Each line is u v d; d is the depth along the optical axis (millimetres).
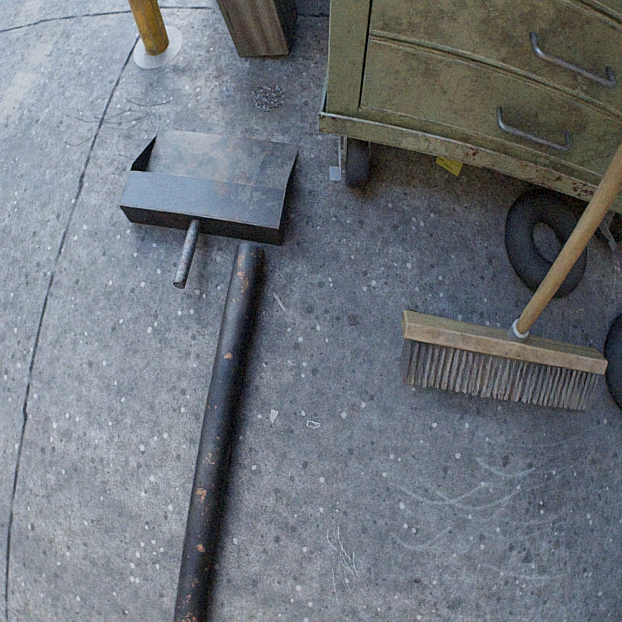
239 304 868
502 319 914
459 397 877
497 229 965
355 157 882
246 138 1027
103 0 1191
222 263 952
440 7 531
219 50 1103
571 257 604
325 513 827
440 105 710
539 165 766
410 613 771
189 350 908
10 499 824
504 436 854
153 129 1043
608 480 816
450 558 797
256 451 858
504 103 660
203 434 815
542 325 909
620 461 825
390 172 1001
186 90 1071
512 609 760
